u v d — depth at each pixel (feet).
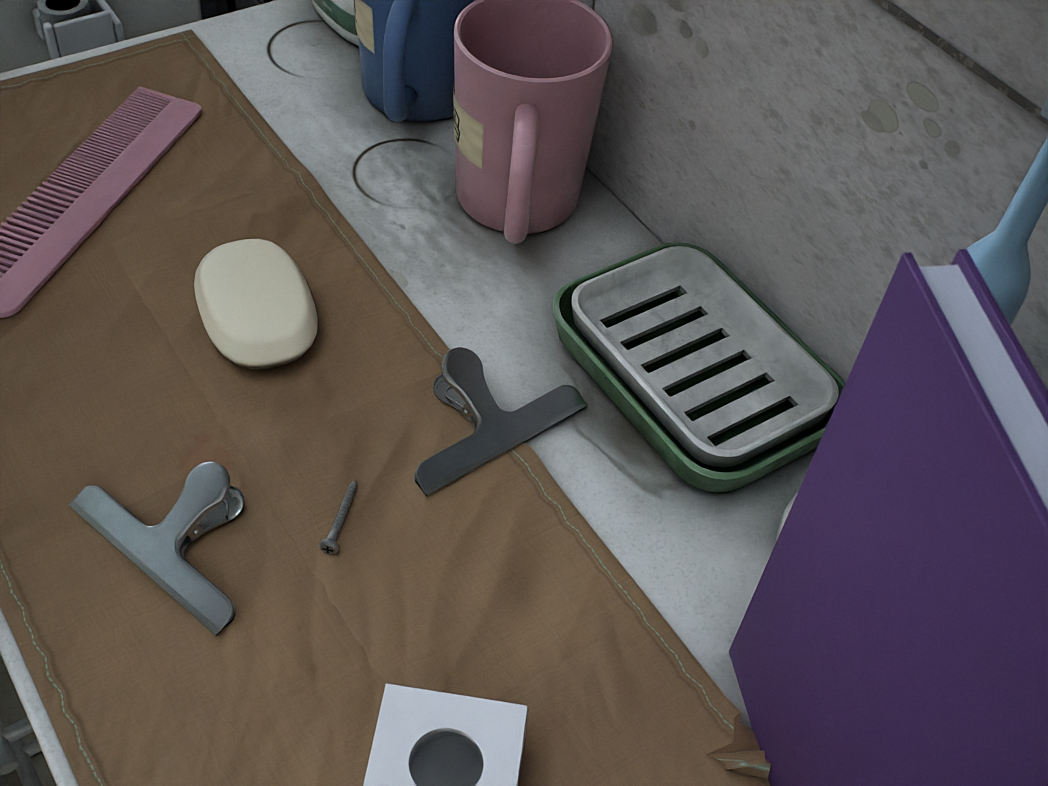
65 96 2.222
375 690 1.518
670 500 1.744
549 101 1.846
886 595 1.134
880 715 1.165
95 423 1.753
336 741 1.472
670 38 1.877
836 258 1.746
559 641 1.582
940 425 1.014
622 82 2.027
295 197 2.087
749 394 1.823
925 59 1.479
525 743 1.488
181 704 1.488
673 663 1.574
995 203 1.472
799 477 1.788
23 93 2.218
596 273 1.929
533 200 2.006
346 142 2.203
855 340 1.778
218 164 2.133
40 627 1.543
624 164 2.114
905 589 1.096
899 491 1.093
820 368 1.810
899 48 1.507
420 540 1.664
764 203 1.835
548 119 1.874
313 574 1.620
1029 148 1.402
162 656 1.527
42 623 1.546
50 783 4.121
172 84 2.268
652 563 1.673
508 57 2.045
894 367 1.086
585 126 1.936
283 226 2.043
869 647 1.177
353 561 1.635
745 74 1.763
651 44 1.922
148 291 1.926
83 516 1.640
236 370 1.834
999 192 1.461
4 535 1.619
